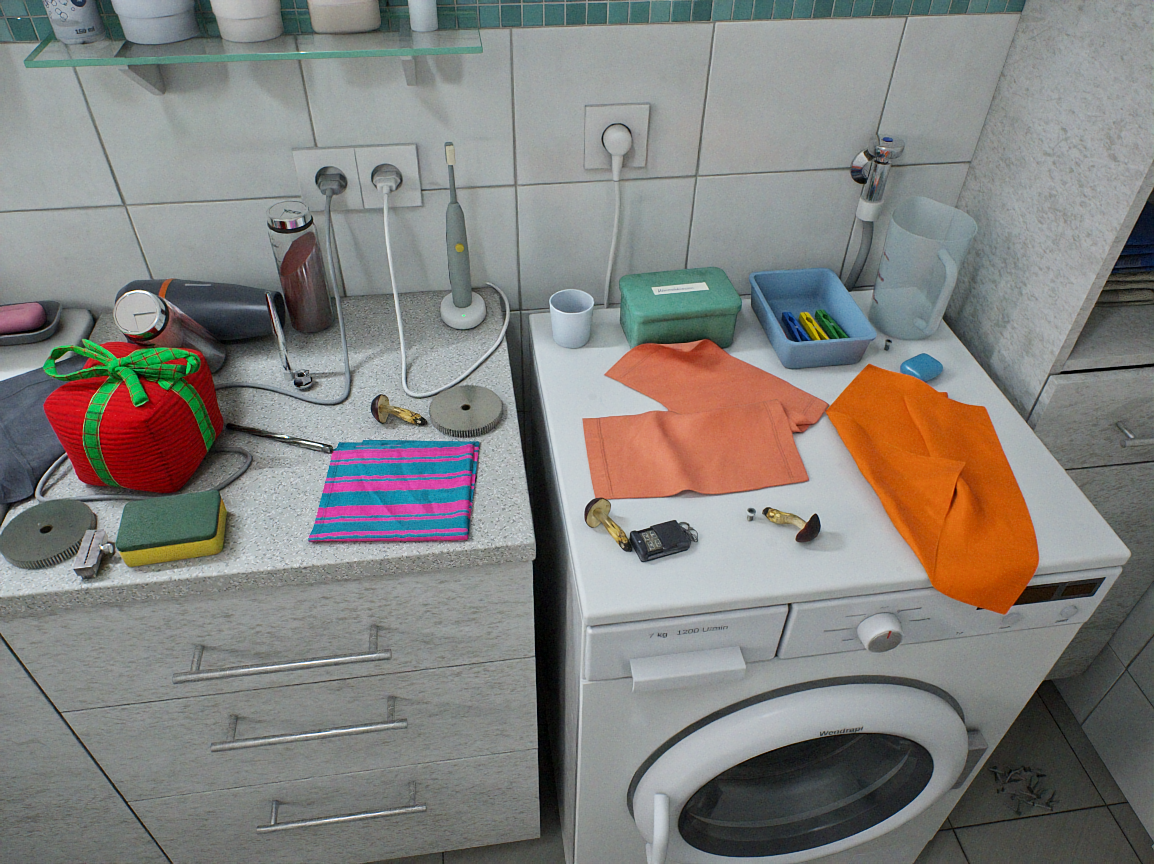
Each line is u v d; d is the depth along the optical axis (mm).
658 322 1114
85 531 872
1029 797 1580
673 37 1060
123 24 889
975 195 1232
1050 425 1149
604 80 1083
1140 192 940
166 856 1268
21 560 853
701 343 1146
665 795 1040
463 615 977
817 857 1246
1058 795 1584
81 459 887
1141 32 915
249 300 1097
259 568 863
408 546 888
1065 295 1065
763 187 1217
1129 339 1136
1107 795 1585
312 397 1063
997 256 1193
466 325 1168
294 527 904
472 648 1023
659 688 897
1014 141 1136
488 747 1187
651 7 1033
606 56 1063
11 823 1137
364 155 1092
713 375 1122
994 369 1223
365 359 1123
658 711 989
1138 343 1130
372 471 962
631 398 1088
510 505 933
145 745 1060
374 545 888
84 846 1207
